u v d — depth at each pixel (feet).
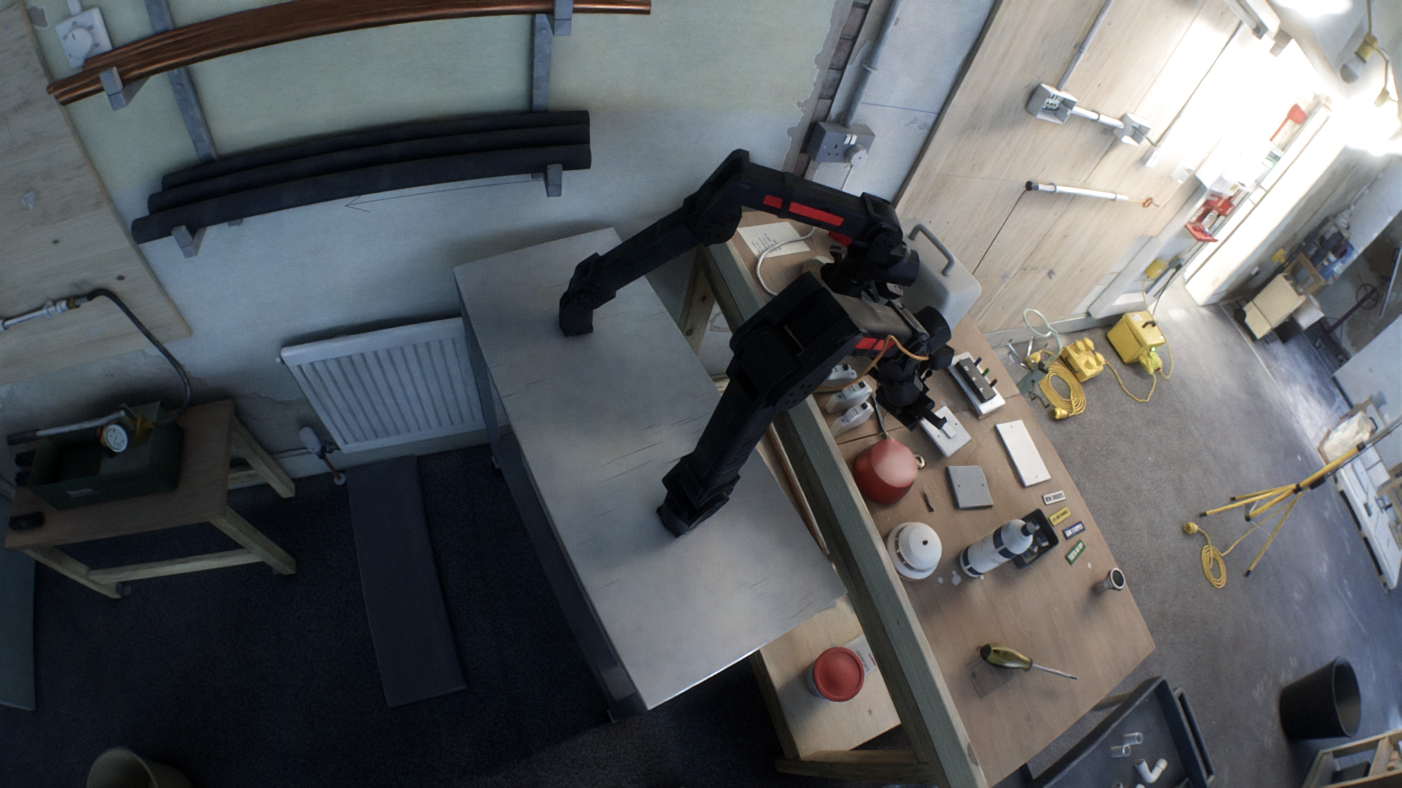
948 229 5.400
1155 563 6.763
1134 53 3.830
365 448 4.917
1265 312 11.531
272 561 4.235
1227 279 11.397
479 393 4.431
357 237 3.300
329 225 3.128
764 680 4.480
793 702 4.341
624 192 3.860
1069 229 6.198
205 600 4.143
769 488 2.952
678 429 3.047
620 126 3.385
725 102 3.476
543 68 2.797
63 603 3.469
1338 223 10.828
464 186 3.334
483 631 4.797
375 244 3.409
